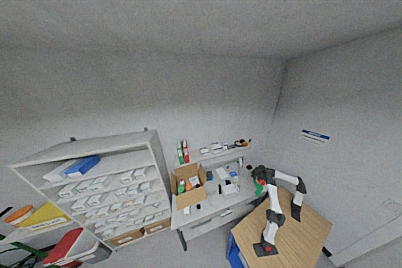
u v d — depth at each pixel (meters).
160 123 1.032
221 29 0.546
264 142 1.712
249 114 1.355
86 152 0.652
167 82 0.904
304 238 0.743
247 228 0.824
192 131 1.186
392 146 0.652
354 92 0.773
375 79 0.680
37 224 0.770
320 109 0.986
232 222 1.432
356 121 0.783
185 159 1.047
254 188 1.145
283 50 0.889
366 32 0.633
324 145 0.990
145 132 0.955
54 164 0.751
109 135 0.926
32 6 0.336
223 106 1.182
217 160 1.520
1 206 0.873
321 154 1.024
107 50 0.699
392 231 0.683
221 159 1.540
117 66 0.754
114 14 0.399
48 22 0.411
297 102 1.177
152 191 0.982
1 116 0.662
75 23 0.429
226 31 0.567
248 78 1.138
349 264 0.958
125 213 1.060
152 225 1.216
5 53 0.569
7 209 0.836
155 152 0.879
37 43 0.550
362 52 0.713
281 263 0.640
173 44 0.683
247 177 1.300
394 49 0.604
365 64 0.709
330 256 1.049
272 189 0.707
